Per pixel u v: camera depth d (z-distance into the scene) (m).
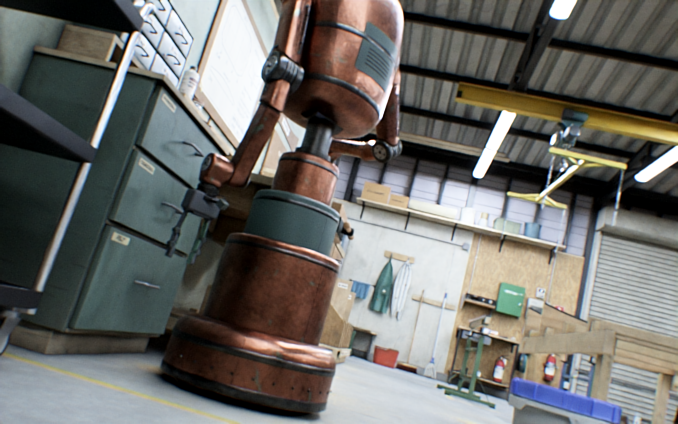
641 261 8.863
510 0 6.086
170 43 2.186
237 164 1.673
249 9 3.321
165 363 1.653
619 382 8.487
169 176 1.903
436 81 7.872
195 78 2.666
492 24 6.586
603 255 8.935
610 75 6.842
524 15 6.325
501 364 8.503
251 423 1.366
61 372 1.366
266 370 1.545
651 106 7.052
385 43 1.890
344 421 1.810
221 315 1.664
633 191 8.920
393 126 2.323
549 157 8.803
